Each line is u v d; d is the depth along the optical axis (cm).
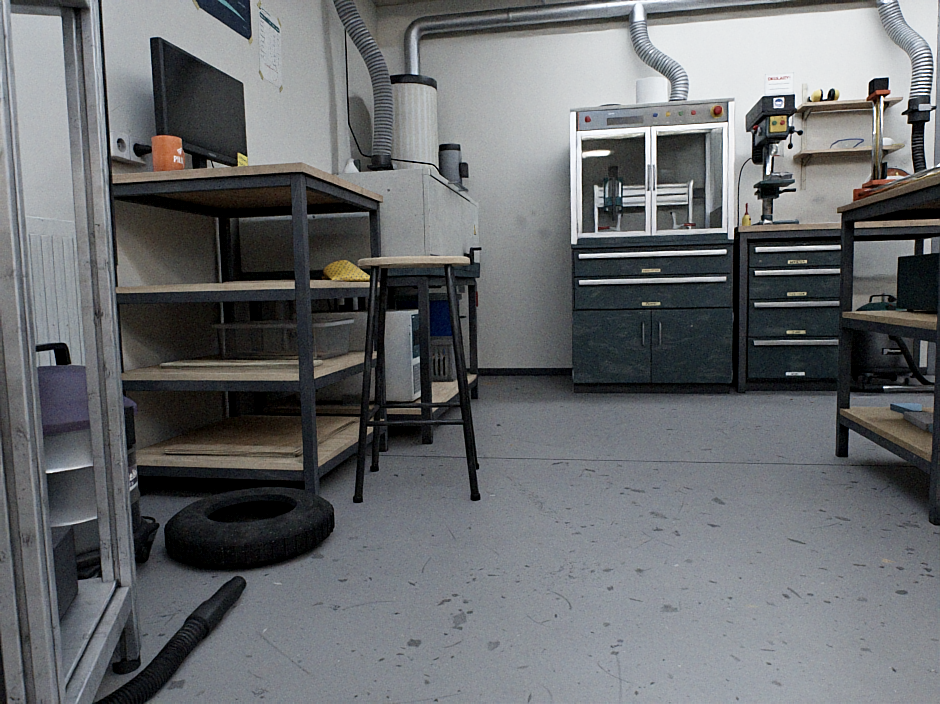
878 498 179.2
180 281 229.8
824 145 399.6
